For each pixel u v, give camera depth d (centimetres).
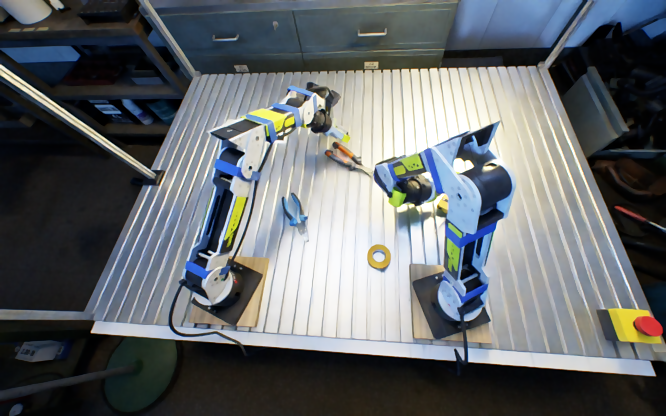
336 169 83.1
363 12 101.4
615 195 117.1
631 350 55.3
